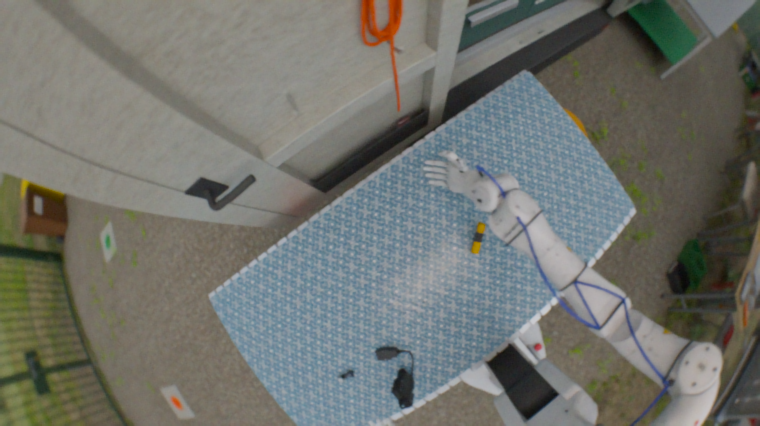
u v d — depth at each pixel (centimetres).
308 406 64.5
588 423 29.6
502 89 90.9
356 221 79.8
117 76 17.5
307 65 46.6
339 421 63.4
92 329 117.4
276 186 69.4
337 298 74.1
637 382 121.4
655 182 162.7
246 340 69.5
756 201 101.5
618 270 147.8
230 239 152.8
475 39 119.0
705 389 13.7
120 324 127.5
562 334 138.9
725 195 159.2
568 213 80.3
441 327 72.2
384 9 45.8
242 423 118.1
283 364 68.1
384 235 78.8
